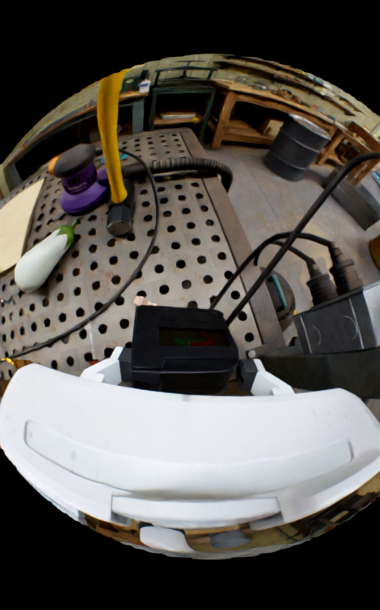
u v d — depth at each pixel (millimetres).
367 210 1622
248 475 53
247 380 129
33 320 281
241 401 89
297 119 1090
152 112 1044
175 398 85
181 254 370
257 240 1443
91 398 71
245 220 1469
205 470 54
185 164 372
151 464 53
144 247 359
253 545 452
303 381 221
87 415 62
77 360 289
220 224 405
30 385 61
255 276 388
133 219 368
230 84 818
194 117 1325
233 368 133
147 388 109
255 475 53
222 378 132
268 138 1608
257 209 1524
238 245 397
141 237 363
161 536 155
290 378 250
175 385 125
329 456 57
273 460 60
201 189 418
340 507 388
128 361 116
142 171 346
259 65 509
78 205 315
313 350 190
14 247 277
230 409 83
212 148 1634
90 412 64
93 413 64
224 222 405
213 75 854
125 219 320
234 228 406
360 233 1818
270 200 1587
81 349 295
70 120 560
